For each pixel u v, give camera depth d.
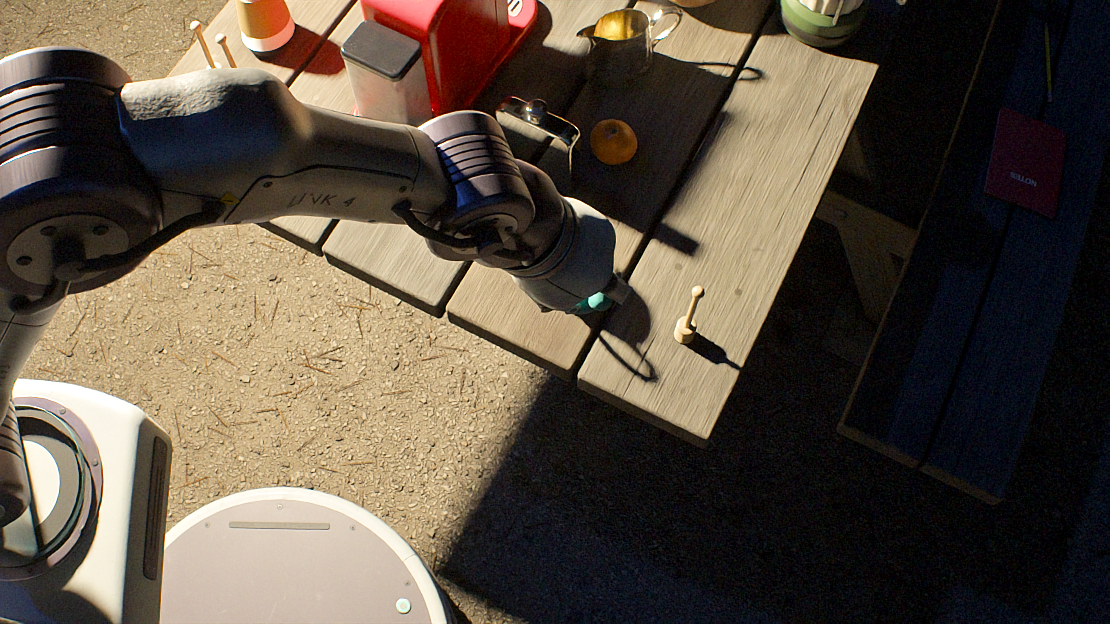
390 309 1.876
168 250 1.927
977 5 2.181
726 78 1.177
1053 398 1.797
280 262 1.916
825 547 1.693
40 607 0.665
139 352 1.840
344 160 0.482
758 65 1.185
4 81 0.397
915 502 1.722
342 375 1.823
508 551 1.695
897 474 1.743
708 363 1.033
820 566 1.679
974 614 1.637
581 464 1.757
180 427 1.781
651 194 1.113
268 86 0.445
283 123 0.441
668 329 1.049
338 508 1.483
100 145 0.400
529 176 0.608
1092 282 1.895
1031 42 1.593
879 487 1.734
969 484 1.293
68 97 0.400
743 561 1.685
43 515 0.693
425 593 1.432
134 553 0.693
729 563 1.681
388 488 1.739
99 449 0.715
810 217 1.102
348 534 1.466
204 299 1.885
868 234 1.560
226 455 1.761
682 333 1.020
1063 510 1.708
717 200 1.110
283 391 1.811
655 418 1.022
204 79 0.433
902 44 2.129
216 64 1.159
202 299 1.885
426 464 1.757
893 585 1.663
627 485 1.741
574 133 1.022
